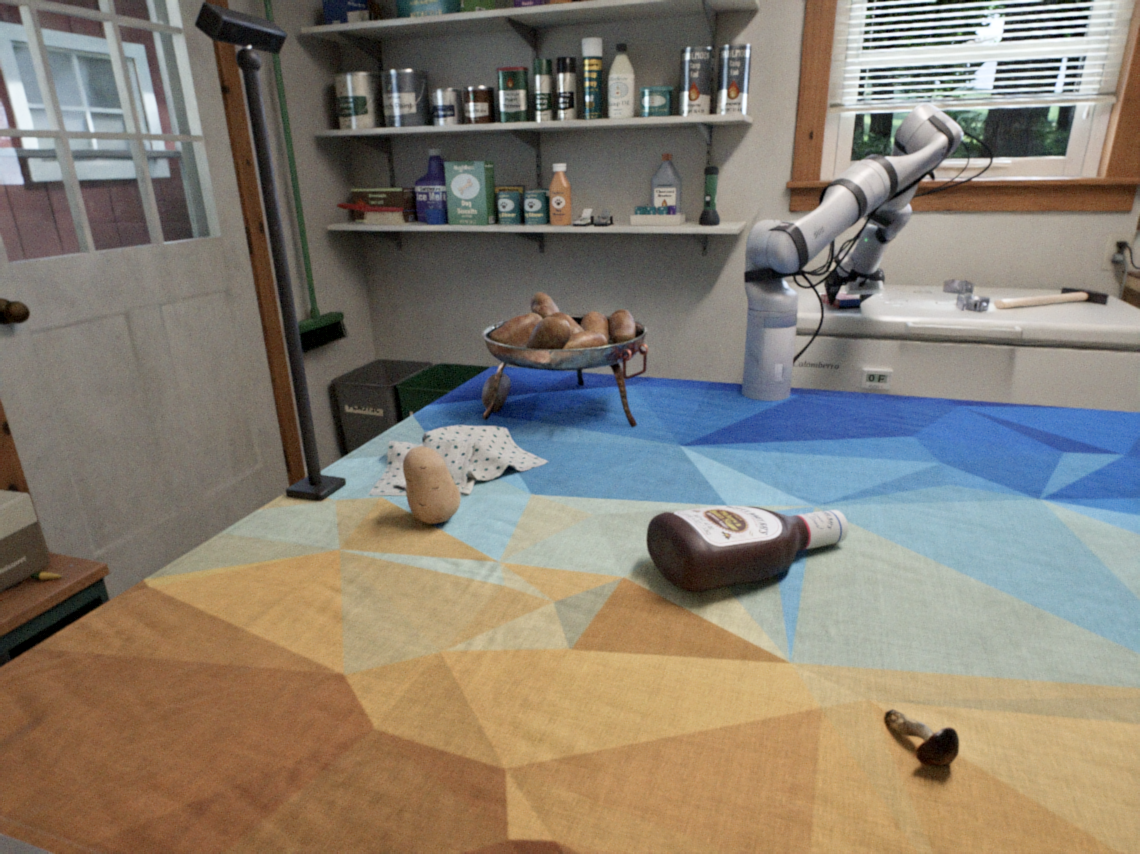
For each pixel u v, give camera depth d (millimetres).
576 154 2620
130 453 2077
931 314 1901
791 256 1279
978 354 1849
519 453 1162
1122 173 2123
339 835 505
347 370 3013
